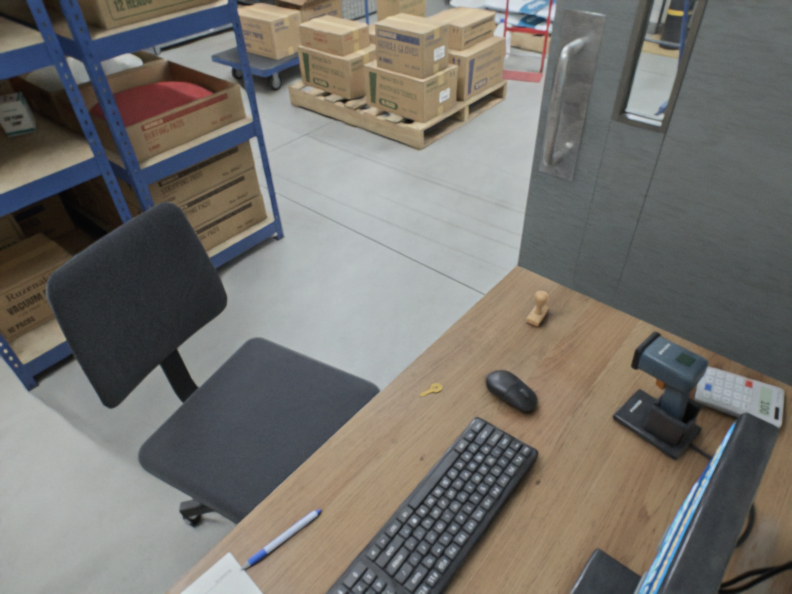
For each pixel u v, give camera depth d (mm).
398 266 2606
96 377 1211
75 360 2206
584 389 1106
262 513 928
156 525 1686
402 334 2270
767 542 871
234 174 2472
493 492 919
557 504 927
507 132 3637
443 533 877
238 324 2338
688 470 968
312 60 3792
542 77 4347
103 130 2122
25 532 1680
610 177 1402
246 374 1489
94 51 1779
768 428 626
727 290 1359
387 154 3448
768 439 615
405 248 2710
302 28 3726
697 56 1134
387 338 2255
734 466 591
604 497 934
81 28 1859
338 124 3793
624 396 1091
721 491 570
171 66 2563
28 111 2064
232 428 1358
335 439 1033
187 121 2191
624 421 1032
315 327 2313
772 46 1045
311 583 842
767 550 862
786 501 921
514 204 2983
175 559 1608
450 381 1130
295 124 3810
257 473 1266
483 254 2659
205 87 2472
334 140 3612
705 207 1286
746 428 626
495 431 1012
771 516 902
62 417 1998
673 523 752
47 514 1721
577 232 1555
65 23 1908
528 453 973
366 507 931
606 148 1367
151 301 1312
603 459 988
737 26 1064
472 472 954
